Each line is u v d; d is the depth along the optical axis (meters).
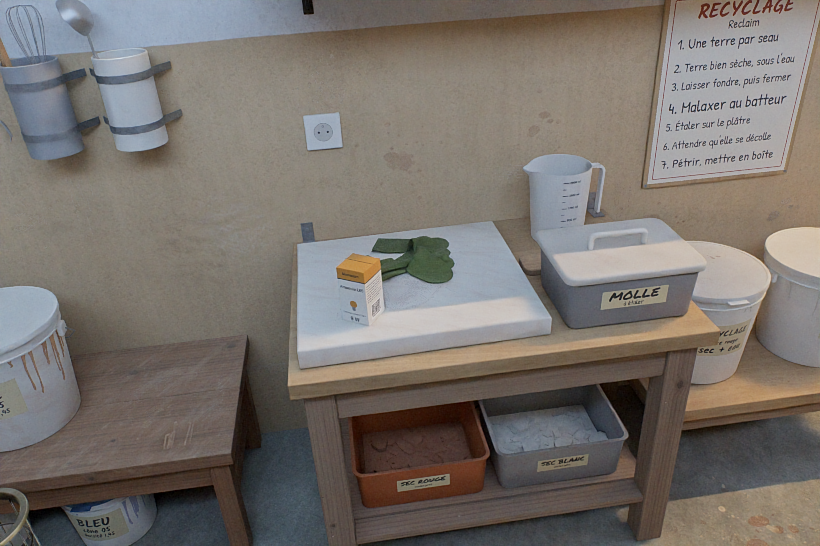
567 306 1.266
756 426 1.888
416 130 1.588
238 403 1.556
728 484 1.714
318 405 1.253
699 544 1.564
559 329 1.289
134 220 1.604
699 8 1.526
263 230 1.662
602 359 1.252
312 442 1.296
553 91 1.586
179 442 1.447
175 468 1.412
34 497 1.449
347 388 1.205
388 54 1.494
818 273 1.569
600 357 1.249
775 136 1.712
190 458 1.405
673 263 1.239
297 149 1.572
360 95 1.530
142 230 1.619
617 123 1.648
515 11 1.485
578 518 1.648
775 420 1.905
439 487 1.512
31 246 1.602
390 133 1.584
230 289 1.730
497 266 1.429
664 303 1.277
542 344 1.249
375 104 1.545
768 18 1.559
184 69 1.452
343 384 1.199
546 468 1.527
